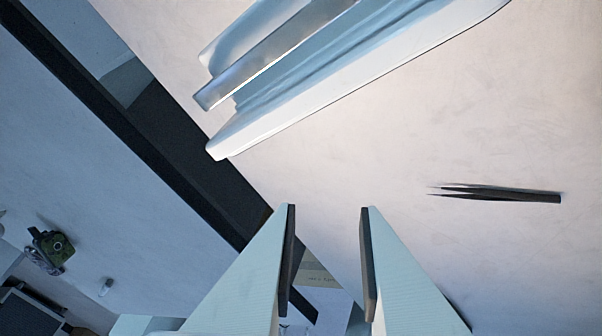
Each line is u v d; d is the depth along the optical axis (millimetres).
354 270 644
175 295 995
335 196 528
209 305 90
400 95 389
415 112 397
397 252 105
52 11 1606
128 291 1093
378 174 474
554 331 589
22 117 633
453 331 84
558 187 406
